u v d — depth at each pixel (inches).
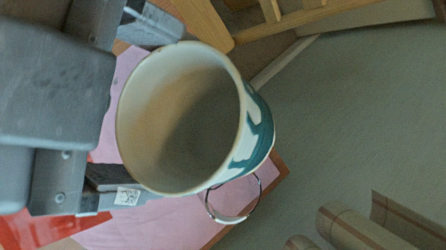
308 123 26.72
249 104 4.45
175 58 5.48
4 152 2.62
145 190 4.97
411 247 6.90
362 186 16.66
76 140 2.62
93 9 3.23
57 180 3.27
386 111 20.50
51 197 3.23
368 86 24.83
